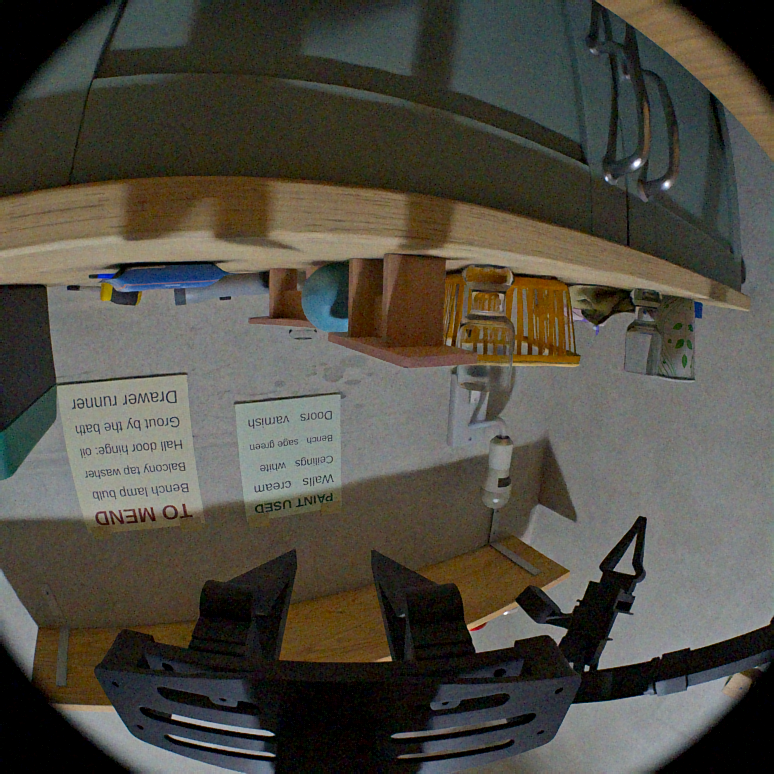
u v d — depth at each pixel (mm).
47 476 471
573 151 264
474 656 111
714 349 593
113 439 521
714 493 593
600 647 357
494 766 1070
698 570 605
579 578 886
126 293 389
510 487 740
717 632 531
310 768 69
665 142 336
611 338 802
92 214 117
